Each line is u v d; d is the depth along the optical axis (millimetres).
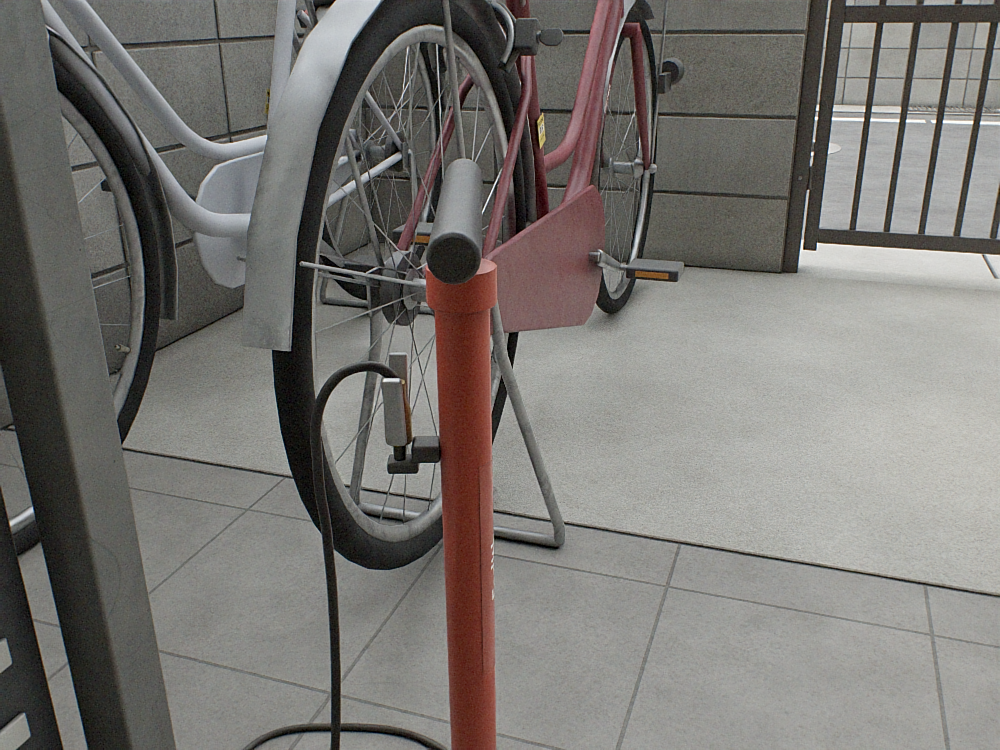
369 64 849
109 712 447
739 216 2415
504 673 988
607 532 1250
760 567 1170
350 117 843
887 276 2404
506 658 1011
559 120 2480
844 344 1929
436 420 1594
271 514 1303
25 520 1217
